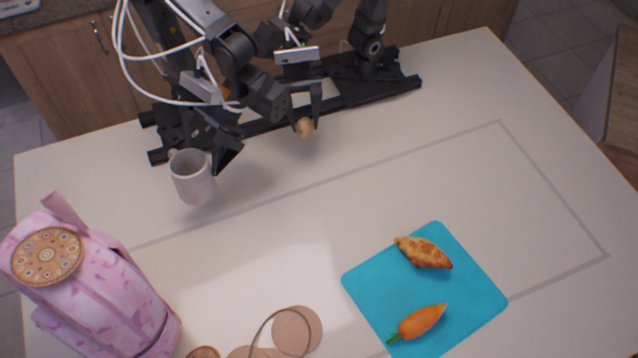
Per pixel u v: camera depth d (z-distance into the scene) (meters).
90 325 0.638
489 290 0.971
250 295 0.956
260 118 1.185
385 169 1.142
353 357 0.891
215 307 0.940
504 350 0.903
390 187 1.113
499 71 1.351
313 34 2.005
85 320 0.632
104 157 1.144
